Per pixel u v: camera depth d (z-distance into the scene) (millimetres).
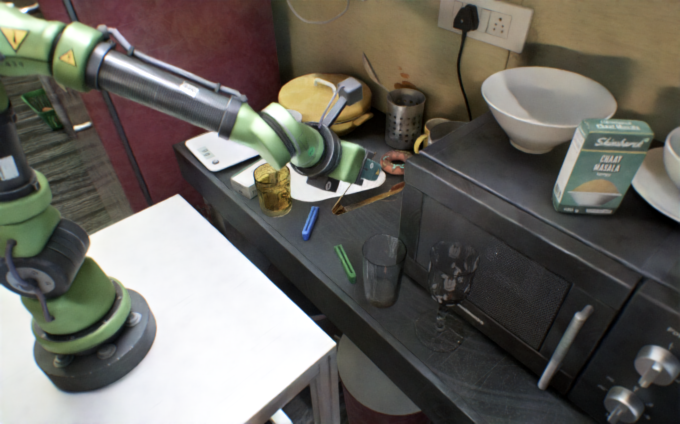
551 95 743
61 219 630
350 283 853
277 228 967
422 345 753
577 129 553
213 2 1257
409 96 1194
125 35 1147
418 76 1178
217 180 1095
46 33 412
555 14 855
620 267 533
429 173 675
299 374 722
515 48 934
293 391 737
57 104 1150
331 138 541
